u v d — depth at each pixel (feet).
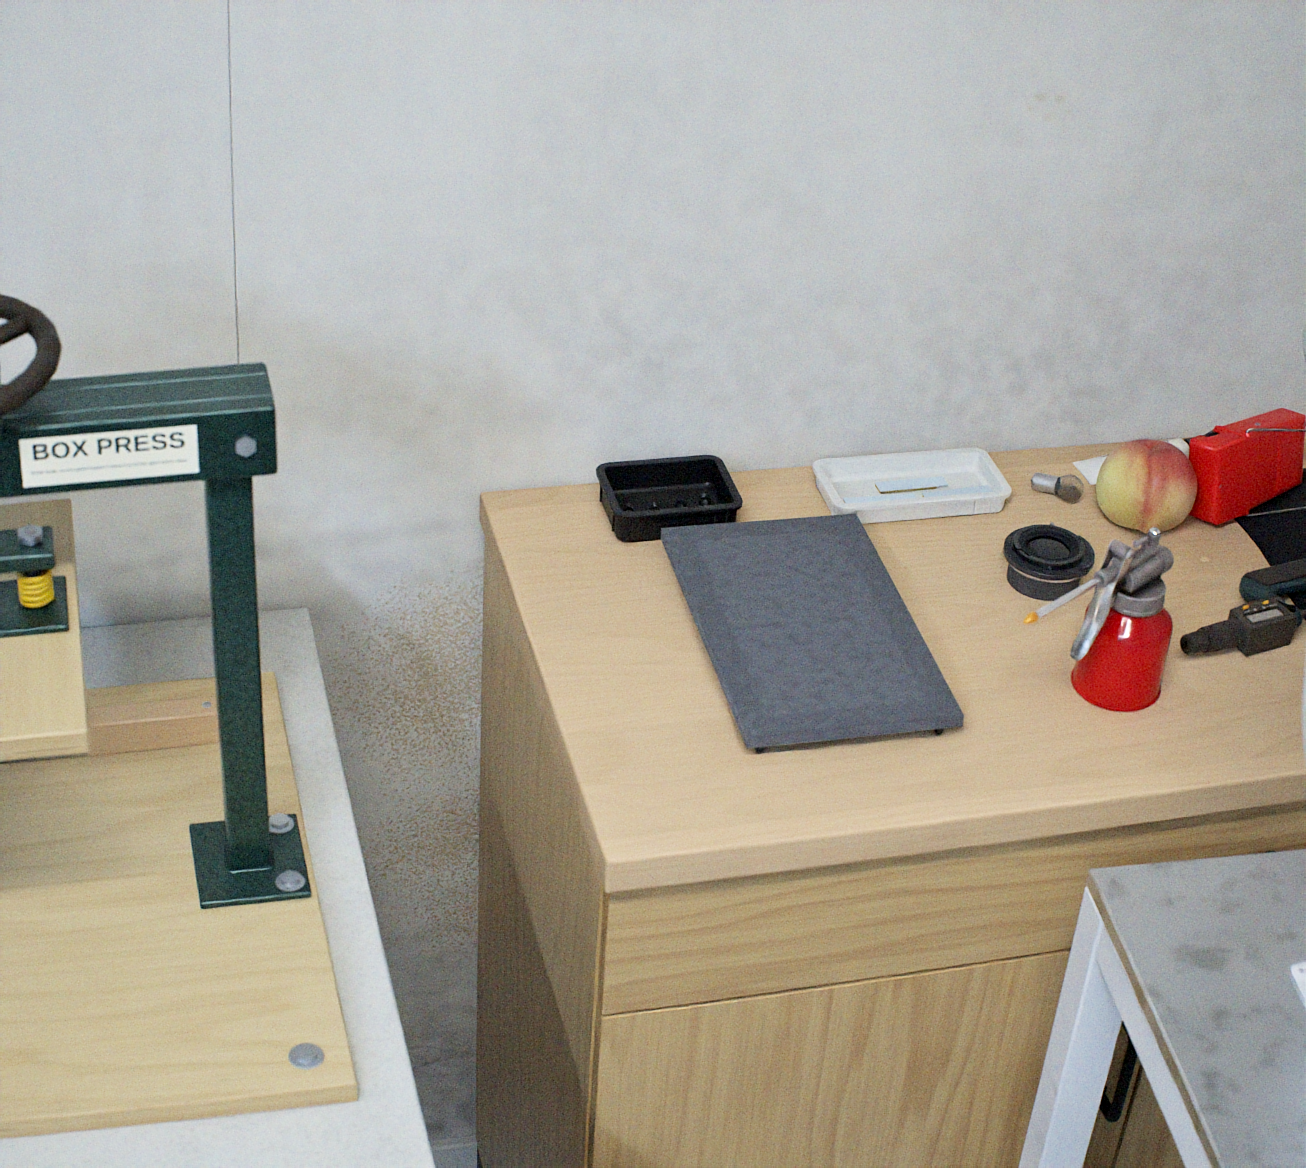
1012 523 6.468
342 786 5.884
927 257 6.370
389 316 6.076
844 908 5.538
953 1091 6.029
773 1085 5.838
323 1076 4.982
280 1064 5.002
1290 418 6.580
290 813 5.694
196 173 5.714
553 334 6.226
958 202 6.295
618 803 5.383
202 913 5.378
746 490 6.523
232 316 5.962
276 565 6.421
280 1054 5.026
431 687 6.785
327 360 6.103
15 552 4.854
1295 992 5.092
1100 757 5.626
